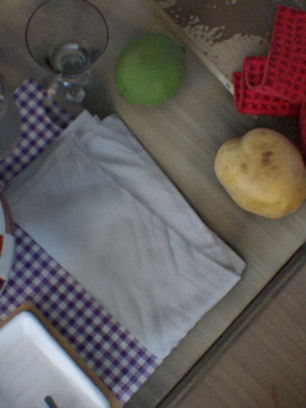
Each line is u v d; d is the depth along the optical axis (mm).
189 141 830
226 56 821
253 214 819
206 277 798
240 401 887
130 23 849
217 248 806
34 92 834
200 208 819
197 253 804
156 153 827
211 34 824
